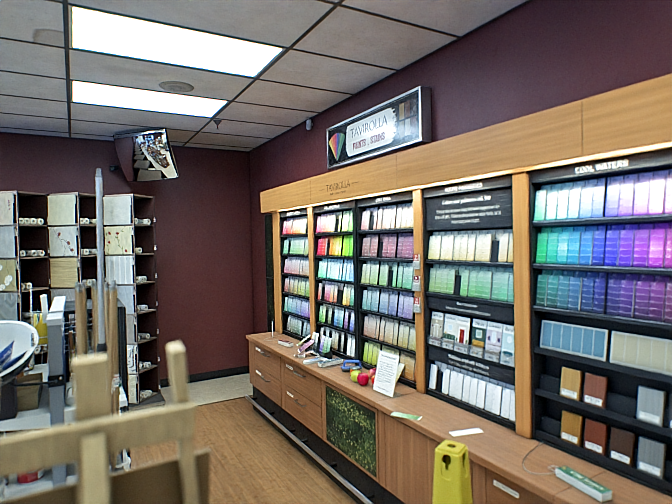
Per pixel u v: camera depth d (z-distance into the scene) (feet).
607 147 5.636
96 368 2.396
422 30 8.846
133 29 8.569
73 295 14.685
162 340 18.593
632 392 6.203
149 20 8.202
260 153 19.166
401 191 9.844
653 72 6.210
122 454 8.475
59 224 14.730
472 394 8.440
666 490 5.643
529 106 7.898
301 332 14.824
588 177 6.570
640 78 6.353
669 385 5.812
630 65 6.461
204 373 19.419
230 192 19.929
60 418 7.943
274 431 14.045
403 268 10.195
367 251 11.305
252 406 16.219
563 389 6.850
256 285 20.055
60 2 7.531
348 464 10.407
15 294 13.851
